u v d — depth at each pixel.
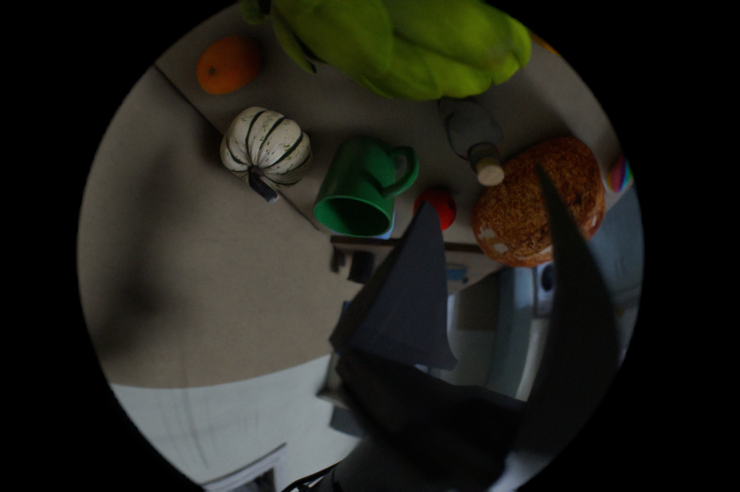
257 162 0.129
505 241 0.160
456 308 2.648
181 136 0.101
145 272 0.090
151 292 0.097
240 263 0.243
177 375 0.103
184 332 0.136
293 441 0.310
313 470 0.366
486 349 2.198
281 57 0.068
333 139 0.170
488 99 0.078
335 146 0.180
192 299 0.158
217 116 0.118
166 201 0.111
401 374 0.054
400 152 0.143
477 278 0.606
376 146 0.152
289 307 0.369
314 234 0.449
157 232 0.106
